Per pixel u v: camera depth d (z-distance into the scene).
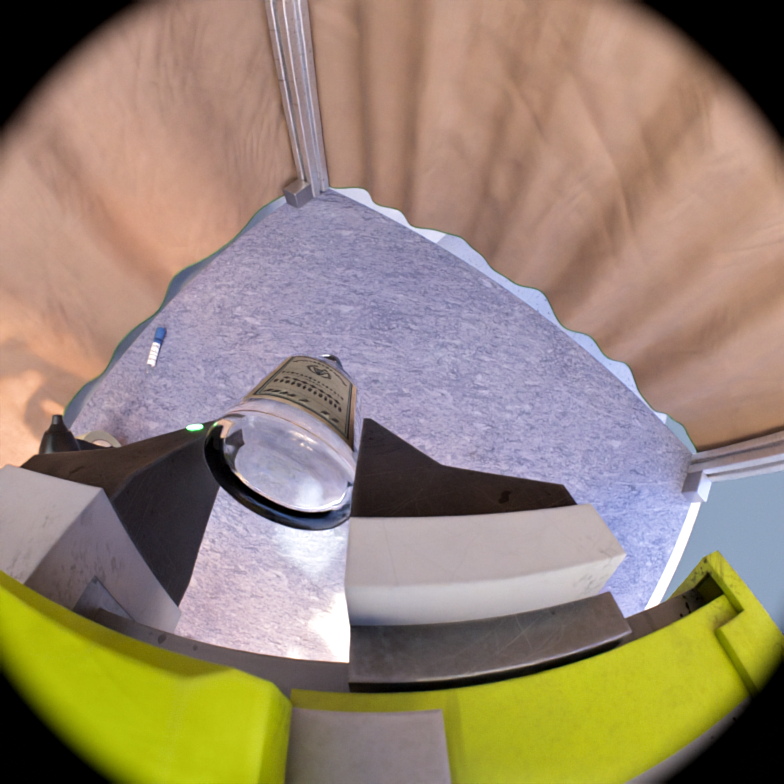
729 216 0.162
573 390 0.417
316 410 0.089
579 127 0.212
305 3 0.190
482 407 0.405
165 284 0.439
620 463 0.387
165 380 0.402
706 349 0.275
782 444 0.213
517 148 0.283
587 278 0.354
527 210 0.341
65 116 0.141
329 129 0.400
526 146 0.272
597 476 0.381
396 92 0.298
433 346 0.428
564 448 0.392
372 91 0.306
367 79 0.293
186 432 0.076
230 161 0.372
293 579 0.336
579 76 0.163
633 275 0.302
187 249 0.429
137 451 0.058
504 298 0.457
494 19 0.160
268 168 0.441
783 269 0.142
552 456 0.389
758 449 0.255
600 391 0.419
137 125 0.215
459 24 0.178
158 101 0.209
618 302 0.354
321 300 0.445
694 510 0.367
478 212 0.415
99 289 0.322
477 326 0.440
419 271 0.466
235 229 0.471
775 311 0.166
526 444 0.393
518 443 0.393
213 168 0.351
